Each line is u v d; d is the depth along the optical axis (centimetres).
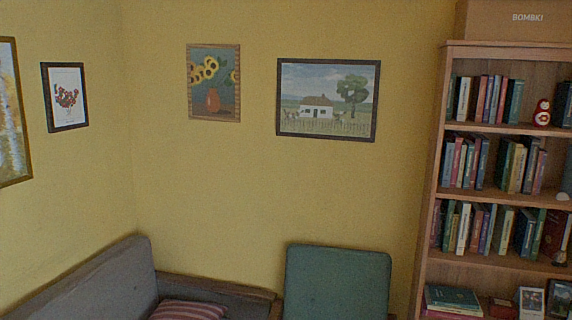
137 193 225.7
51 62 159.2
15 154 147.0
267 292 210.1
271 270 213.9
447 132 171.8
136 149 218.7
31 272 160.1
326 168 191.7
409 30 167.0
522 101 160.9
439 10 162.0
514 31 133.2
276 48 184.2
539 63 155.9
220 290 212.4
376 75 173.2
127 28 202.4
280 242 208.2
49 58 160.2
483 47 136.4
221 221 214.9
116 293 183.2
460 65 164.0
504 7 132.2
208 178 210.7
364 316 187.0
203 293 216.6
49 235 168.1
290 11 178.4
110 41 195.3
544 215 153.2
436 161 149.9
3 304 148.1
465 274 184.7
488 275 181.9
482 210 161.2
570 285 165.8
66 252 178.5
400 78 172.6
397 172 182.9
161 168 217.2
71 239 181.0
